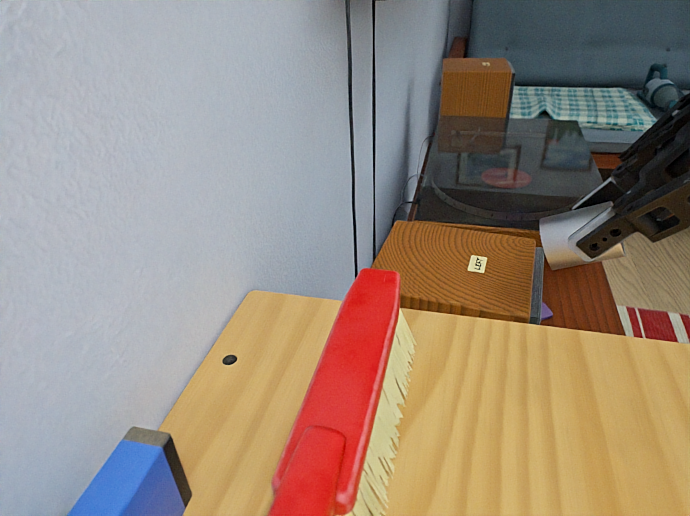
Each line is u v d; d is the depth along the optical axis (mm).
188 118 304
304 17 485
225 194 361
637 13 2155
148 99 265
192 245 323
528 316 442
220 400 315
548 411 300
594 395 309
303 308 389
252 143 397
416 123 1580
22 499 211
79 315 232
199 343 346
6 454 201
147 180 271
